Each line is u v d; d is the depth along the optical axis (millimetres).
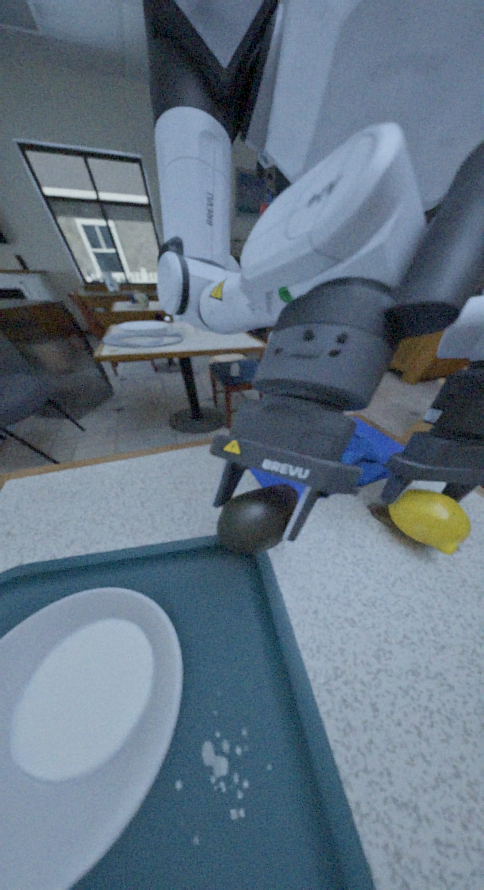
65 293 3371
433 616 221
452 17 179
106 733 149
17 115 2197
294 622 216
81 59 1987
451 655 199
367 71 198
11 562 255
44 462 1330
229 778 147
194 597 228
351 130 226
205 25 192
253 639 203
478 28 183
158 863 126
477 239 97
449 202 105
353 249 116
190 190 252
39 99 2163
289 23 193
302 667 178
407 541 283
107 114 2316
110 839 106
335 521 304
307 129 226
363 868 118
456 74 201
